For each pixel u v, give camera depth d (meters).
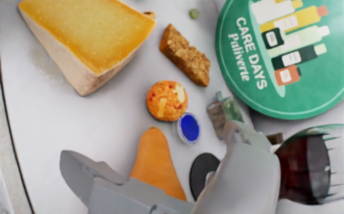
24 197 0.213
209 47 0.473
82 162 0.156
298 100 0.416
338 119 0.416
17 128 0.223
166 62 0.386
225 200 0.120
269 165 0.145
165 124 0.354
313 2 0.391
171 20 0.419
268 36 0.433
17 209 0.205
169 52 0.375
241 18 0.452
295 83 0.417
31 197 0.215
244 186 0.127
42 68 0.255
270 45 0.432
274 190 0.128
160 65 0.376
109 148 0.288
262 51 0.440
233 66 0.465
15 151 0.221
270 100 0.439
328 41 0.386
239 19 0.454
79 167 0.155
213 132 0.419
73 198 0.244
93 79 0.252
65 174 0.166
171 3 0.431
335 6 0.374
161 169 0.268
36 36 0.255
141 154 0.288
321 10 0.386
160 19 0.401
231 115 0.411
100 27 0.274
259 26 0.439
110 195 0.135
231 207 0.117
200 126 0.382
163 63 0.381
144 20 0.302
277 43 0.427
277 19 0.423
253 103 0.453
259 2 0.435
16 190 0.209
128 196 0.133
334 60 0.383
